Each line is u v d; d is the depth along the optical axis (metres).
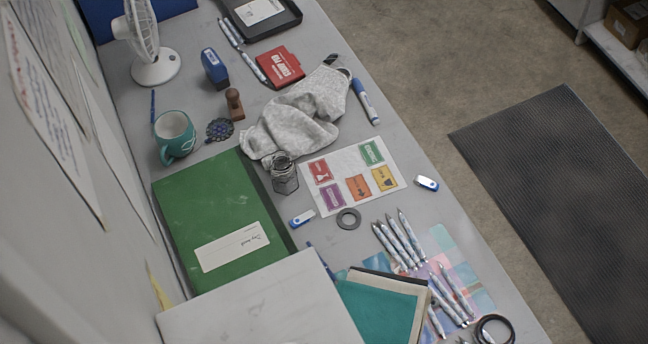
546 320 1.941
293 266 0.745
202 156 1.434
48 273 0.379
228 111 1.497
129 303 0.617
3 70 0.475
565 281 1.998
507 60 2.517
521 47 2.550
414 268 1.242
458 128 2.357
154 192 1.369
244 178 1.370
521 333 1.163
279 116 1.410
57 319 0.301
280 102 1.448
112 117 1.351
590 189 2.169
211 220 1.321
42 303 0.289
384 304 1.198
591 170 2.210
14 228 0.348
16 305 0.271
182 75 1.571
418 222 1.305
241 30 1.596
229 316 0.718
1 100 0.433
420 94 2.455
